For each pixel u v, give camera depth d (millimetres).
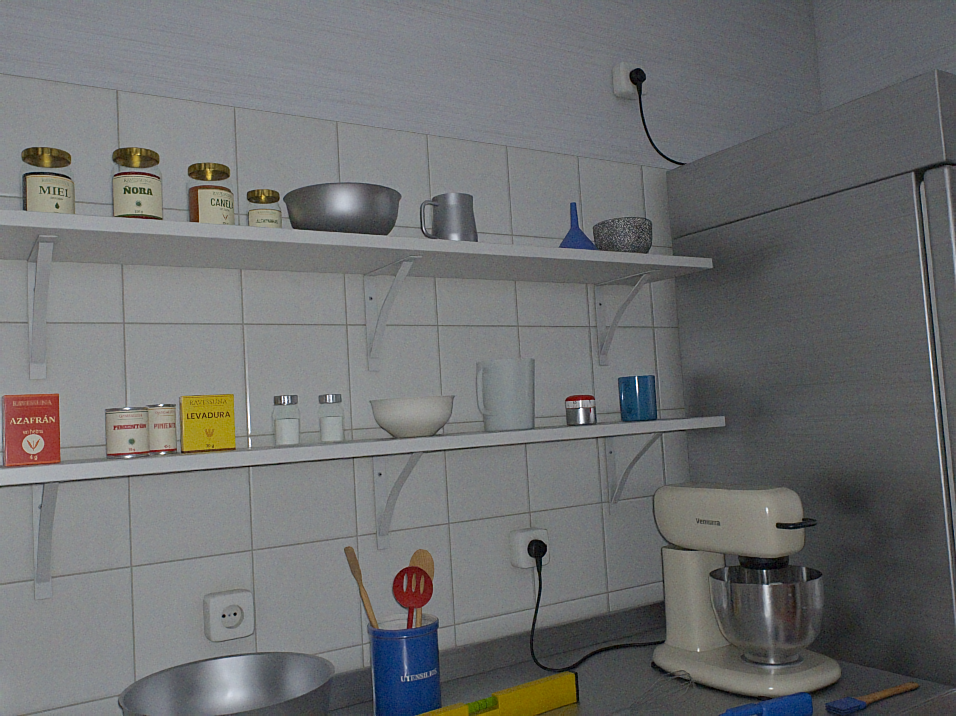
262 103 1589
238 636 1432
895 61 2320
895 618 1593
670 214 2070
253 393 1524
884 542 1610
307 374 1581
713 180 1954
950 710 1435
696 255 2001
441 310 1748
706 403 1980
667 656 1627
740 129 2309
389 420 1500
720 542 1574
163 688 1335
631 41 2119
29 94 1373
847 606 1677
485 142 1853
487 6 1890
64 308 1372
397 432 1516
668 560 1698
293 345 1572
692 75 2227
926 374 1537
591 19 2054
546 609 1818
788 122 2423
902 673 1582
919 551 1552
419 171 1750
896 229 1582
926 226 1546
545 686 1459
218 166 1382
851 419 1665
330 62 1672
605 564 1914
